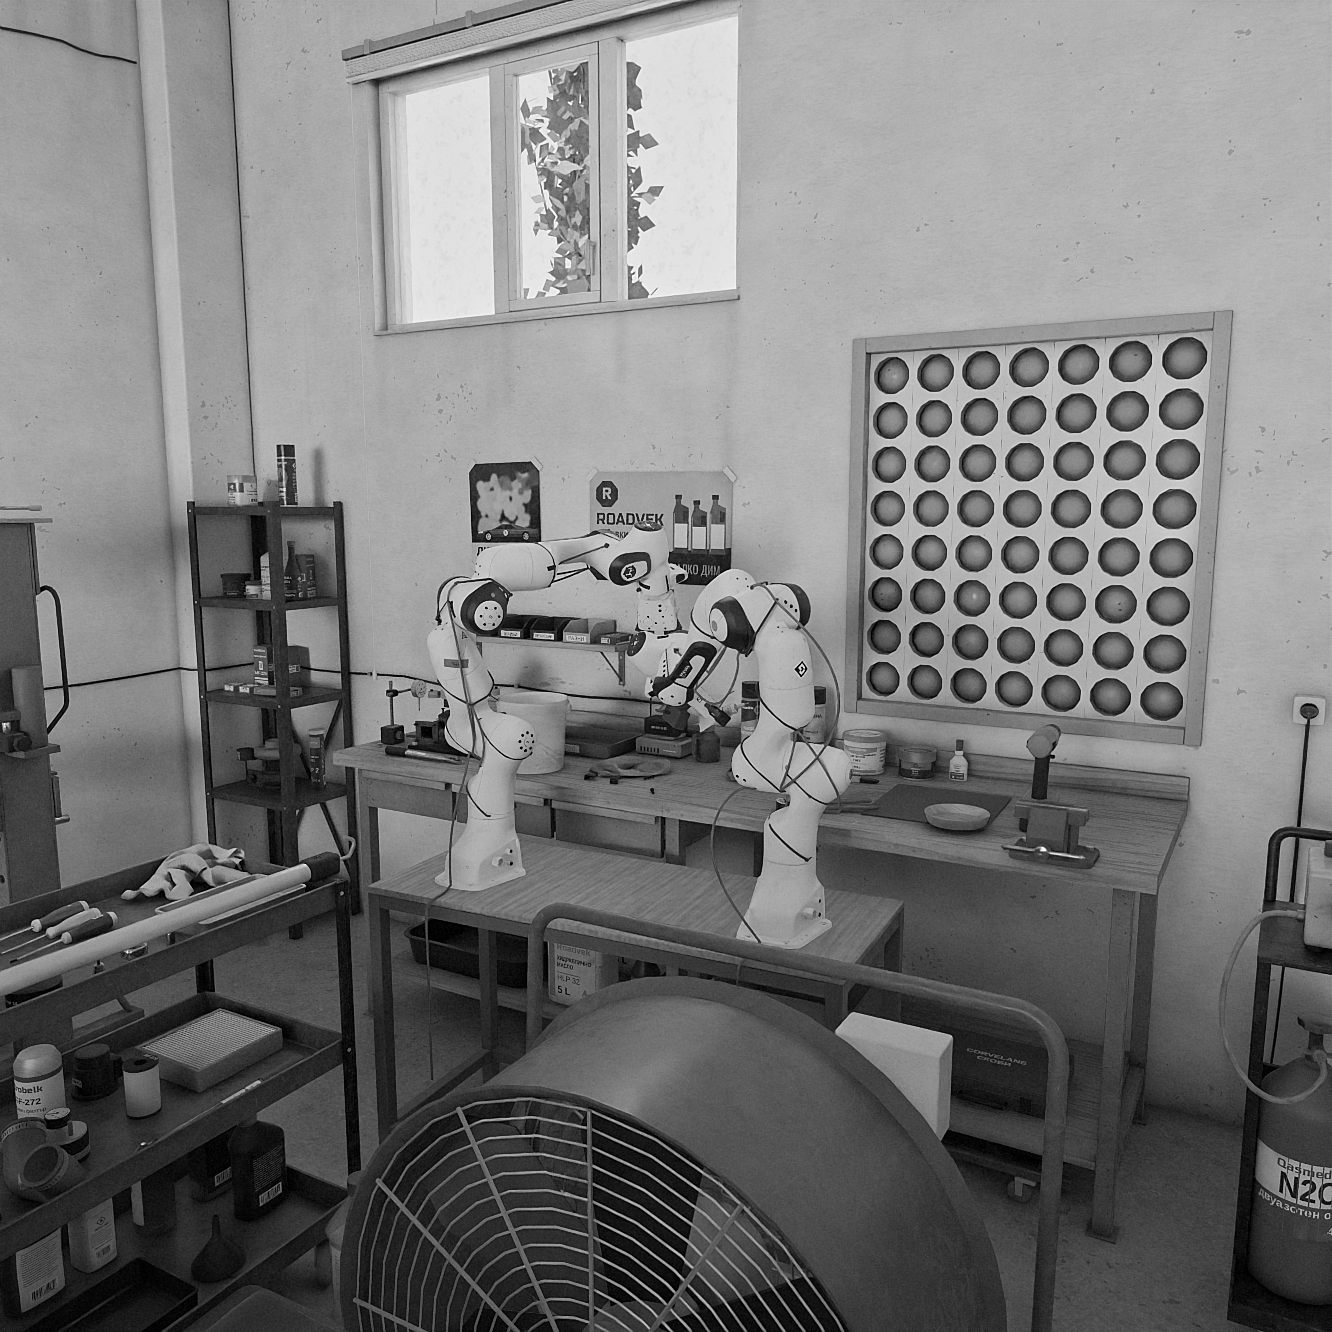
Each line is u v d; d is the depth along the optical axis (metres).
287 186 4.104
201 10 4.028
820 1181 1.232
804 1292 1.225
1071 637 2.984
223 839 4.381
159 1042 2.265
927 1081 1.386
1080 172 2.783
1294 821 2.736
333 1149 2.786
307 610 4.342
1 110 3.574
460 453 3.868
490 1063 3.024
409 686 4.129
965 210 2.931
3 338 3.632
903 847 2.512
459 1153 1.502
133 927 1.872
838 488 3.205
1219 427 2.694
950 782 3.010
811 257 3.154
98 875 4.067
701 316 3.347
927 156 2.961
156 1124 2.042
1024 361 2.946
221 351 4.208
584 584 3.683
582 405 3.596
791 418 3.248
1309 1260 2.085
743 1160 1.203
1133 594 2.909
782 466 3.281
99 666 4.010
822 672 3.304
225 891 2.042
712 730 3.244
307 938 4.143
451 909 2.469
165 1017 2.397
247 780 4.313
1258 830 2.779
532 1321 1.506
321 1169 2.703
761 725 2.257
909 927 3.273
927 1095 1.389
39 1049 2.052
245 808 4.463
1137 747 2.894
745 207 3.233
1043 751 2.488
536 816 3.074
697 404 3.392
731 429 3.347
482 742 2.555
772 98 3.150
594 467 3.599
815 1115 1.317
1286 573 2.675
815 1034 1.444
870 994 2.924
